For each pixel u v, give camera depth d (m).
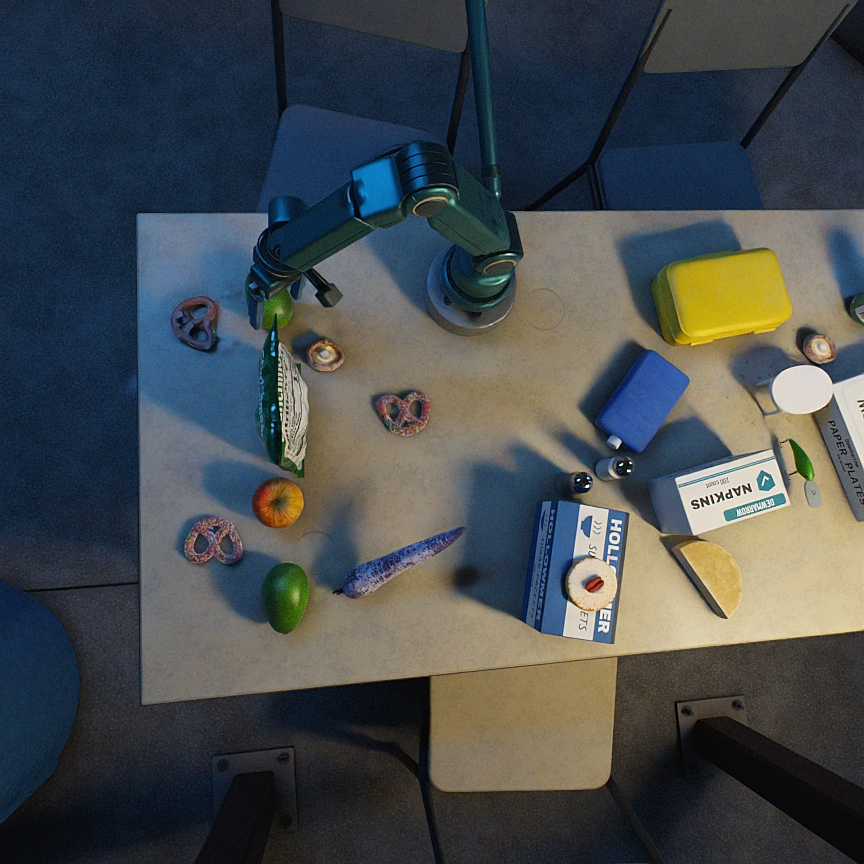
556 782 1.258
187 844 1.567
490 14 1.989
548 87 1.979
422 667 0.976
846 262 1.168
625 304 1.101
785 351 1.128
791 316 1.139
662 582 1.042
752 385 1.111
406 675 0.972
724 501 0.968
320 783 1.624
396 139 1.400
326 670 0.958
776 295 1.057
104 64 1.811
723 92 2.056
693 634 1.037
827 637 1.847
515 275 1.083
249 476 0.983
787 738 1.792
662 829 1.715
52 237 1.727
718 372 1.106
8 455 1.638
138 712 1.594
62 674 1.487
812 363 1.131
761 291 1.054
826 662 1.837
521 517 1.028
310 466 0.997
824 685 1.827
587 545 0.922
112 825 1.552
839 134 2.090
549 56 1.994
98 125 1.785
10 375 1.665
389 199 0.645
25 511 1.624
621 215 1.124
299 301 1.030
